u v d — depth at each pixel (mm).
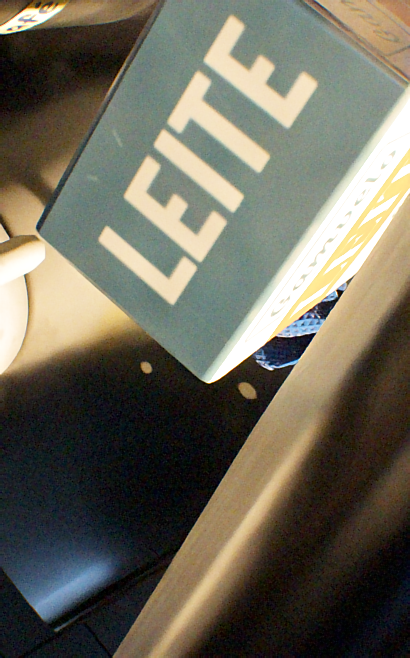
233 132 251
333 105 238
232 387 476
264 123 246
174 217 265
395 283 61
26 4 366
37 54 469
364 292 93
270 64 241
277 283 258
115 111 263
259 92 245
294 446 58
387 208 297
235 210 257
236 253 260
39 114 478
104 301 493
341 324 98
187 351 275
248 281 261
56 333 511
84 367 510
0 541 572
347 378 54
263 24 239
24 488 551
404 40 244
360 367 53
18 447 544
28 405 533
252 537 55
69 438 527
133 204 269
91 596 554
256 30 240
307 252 254
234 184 255
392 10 254
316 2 235
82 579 553
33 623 1935
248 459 108
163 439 502
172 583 94
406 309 51
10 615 1956
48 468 540
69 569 555
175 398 492
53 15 389
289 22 236
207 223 261
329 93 237
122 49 450
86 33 455
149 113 259
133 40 446
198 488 501
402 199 308
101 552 541
